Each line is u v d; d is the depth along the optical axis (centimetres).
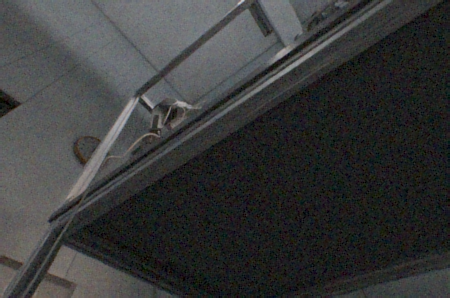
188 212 75.5
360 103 53.9
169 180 66.9
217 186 68.8
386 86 51.7
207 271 98.3
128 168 64.0
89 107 239.5
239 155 62.1
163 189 69.0
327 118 56.1
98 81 271.3
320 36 45.2
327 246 89.0
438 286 99.7
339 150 61.9
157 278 92.0
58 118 203.8
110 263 83.3
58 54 242.1
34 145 175.9
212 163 63.6
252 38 385.5
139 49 391.8
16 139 168.1
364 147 61.5
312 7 361.7
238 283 105.3
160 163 56.7
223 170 65.1
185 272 98.3
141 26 371.8
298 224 80.5
